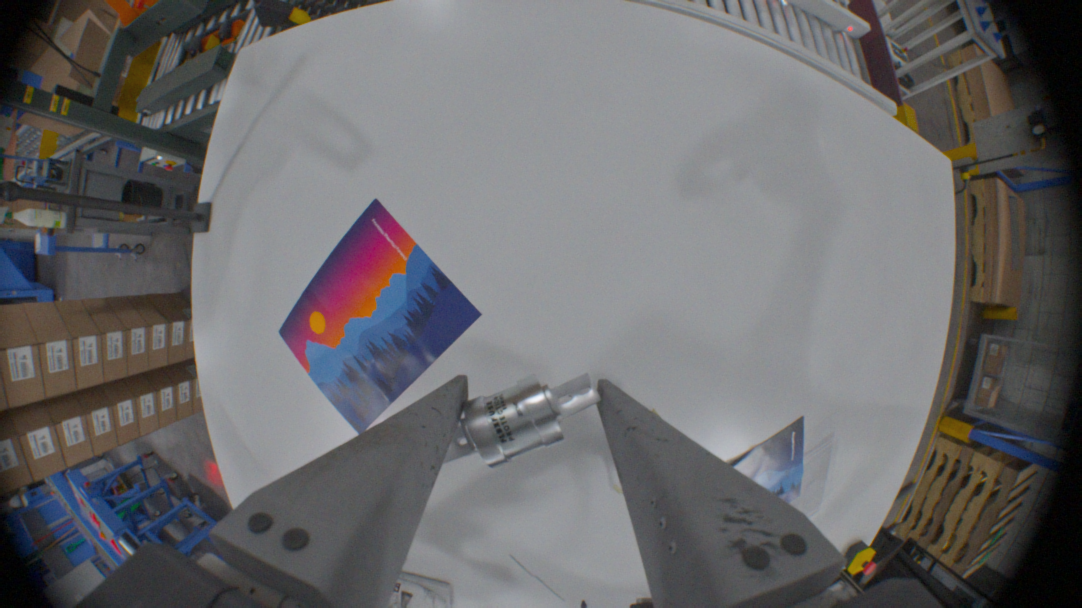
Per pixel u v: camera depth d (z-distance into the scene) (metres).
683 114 0.362
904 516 1.296
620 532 0.411
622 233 0.380
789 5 0.500
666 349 0.387
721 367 0.385
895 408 0.370
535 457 0.406
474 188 0.384
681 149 0.367
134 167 1.394
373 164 0.387
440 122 0.379
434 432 0.081
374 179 0.388
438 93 0.376
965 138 0.987
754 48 0.341
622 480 0.076
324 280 0.401
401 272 0.395
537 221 0.384
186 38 0.565
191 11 0.381
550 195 0.381
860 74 0.501
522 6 0.358
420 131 0.381
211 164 0.400
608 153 0.373
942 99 0.985
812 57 0.441
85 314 0.662
